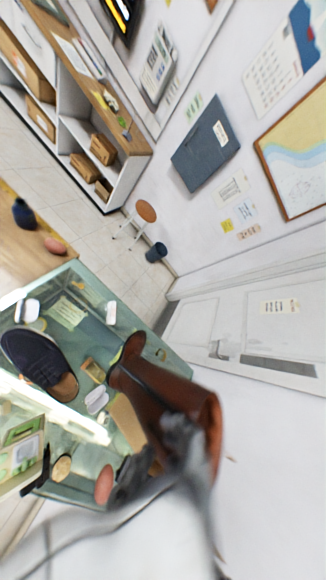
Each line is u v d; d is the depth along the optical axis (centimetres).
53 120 130.1
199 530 7.1
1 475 27.6
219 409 26.4
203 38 87.2
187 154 121.0
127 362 49.5
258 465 46.0
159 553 6.0
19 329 38.9
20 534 80.2
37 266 50.5
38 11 88.6
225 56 87.6
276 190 114.4
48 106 130.8
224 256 177.2
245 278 129.9
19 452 30.3
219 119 99.5
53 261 54.2
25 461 28.8
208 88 98.7
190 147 117.1
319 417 45.3
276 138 97.5
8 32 107.8
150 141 135.4
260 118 96.1
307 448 42.6
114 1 88.2
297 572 31.8
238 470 47.9
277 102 89.4
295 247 112.1
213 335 111.4
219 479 49.1
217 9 79.4
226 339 100.9
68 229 150.2
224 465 50.7
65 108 123.6
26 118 141.8
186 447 11.2
